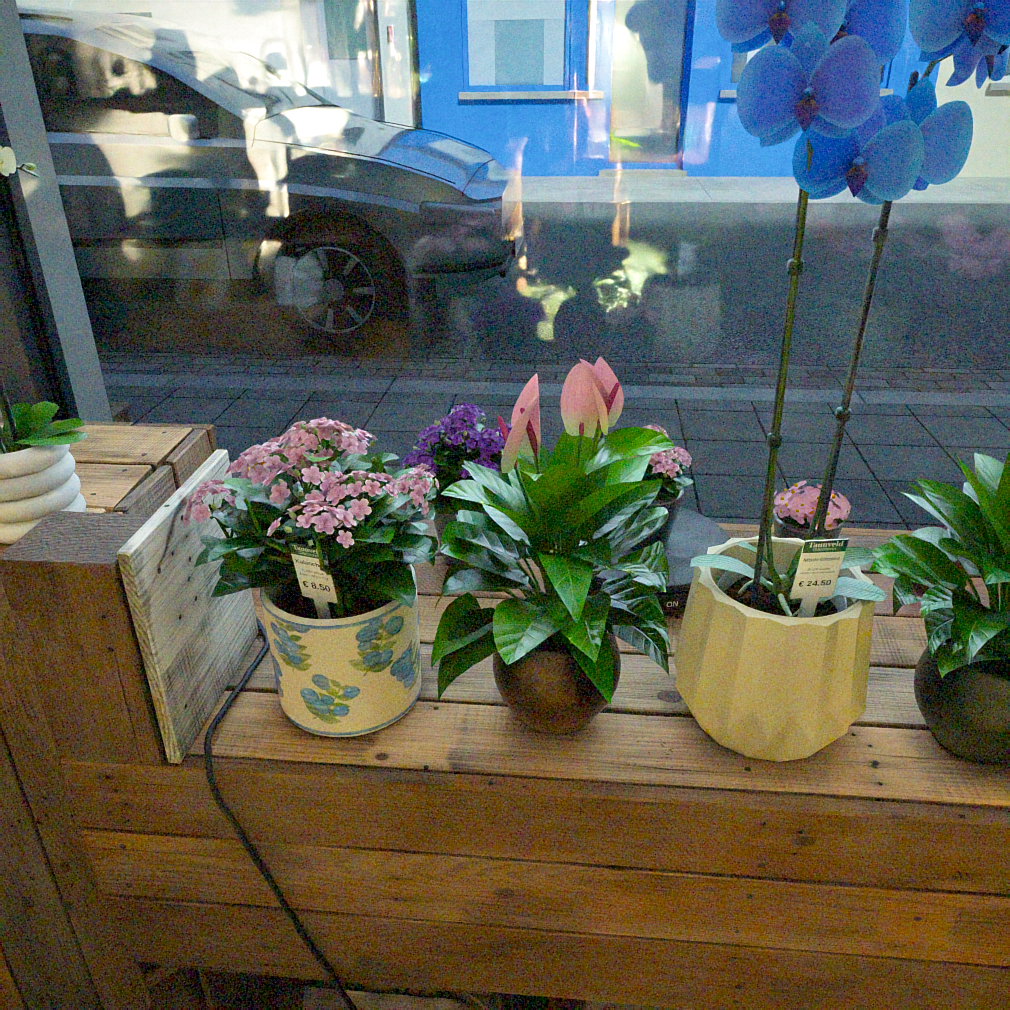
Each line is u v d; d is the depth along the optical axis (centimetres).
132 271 413.8
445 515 98.6
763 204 824.9
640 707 81.2
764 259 607.1
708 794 71.6
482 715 80.5
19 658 86.6
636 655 88.2
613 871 75.4
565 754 75.9
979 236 673.1
